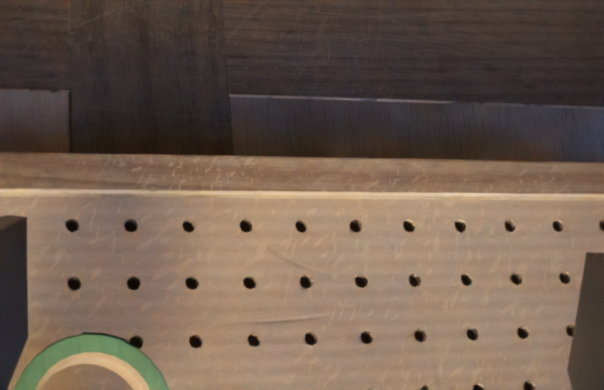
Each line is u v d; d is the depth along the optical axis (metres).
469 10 0.679
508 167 0.611
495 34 0.680
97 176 0.555
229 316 0.559
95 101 0.607
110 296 0.547
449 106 0.660
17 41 0.605
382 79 0.653
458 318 0.588
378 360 0.571
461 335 0.586
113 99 0.610
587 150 0.675
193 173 0.567
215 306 0.558
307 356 0.563
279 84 0.636
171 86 0.620
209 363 0.550
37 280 0.540
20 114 0.596
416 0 0.672
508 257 0.604
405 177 0.595
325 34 0.651
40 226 0.547
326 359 0.565
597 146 0.678
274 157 0.580
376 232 0.589
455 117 0.659
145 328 0.547
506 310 0.596
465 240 0.601
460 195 0.601
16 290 0.098
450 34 0.672
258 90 0.632
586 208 0.624
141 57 0.620
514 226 0.612
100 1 0.623
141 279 0.553
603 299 0.095
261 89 0.633
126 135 0.606
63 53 0.610
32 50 0.606
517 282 0.641
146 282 0.553
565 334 0.600
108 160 0.558
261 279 0.568
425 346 0.579
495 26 0.681
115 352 0.497
